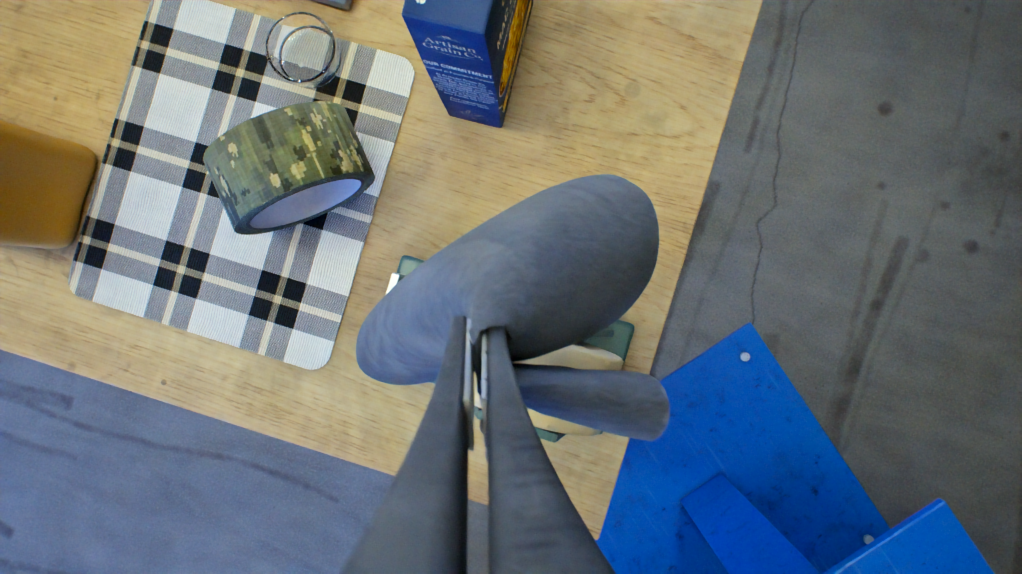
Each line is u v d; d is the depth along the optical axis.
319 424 0.550
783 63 1.373
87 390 1.431
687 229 0.539
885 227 1.363
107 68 0.559
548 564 0.091
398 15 0.549
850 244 1.366
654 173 0.540
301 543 1.410
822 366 1.367
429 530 0.097
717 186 1.378
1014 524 1.350
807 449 1.356
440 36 0.355
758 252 1.374
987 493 1.353
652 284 0.540
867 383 1.364
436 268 0.189
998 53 1.356
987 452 1.353
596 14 0.542
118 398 1.428
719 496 1.272
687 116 0.539
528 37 0.545
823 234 1.369
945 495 1.356
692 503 1.315
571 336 0.216
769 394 1.359
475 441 0.545
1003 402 1.352
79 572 1.430
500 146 0.545
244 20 0.552
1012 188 1.353
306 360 0.548
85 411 1.431
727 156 1.377
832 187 1.368
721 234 1.377
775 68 1.374
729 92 0.538
